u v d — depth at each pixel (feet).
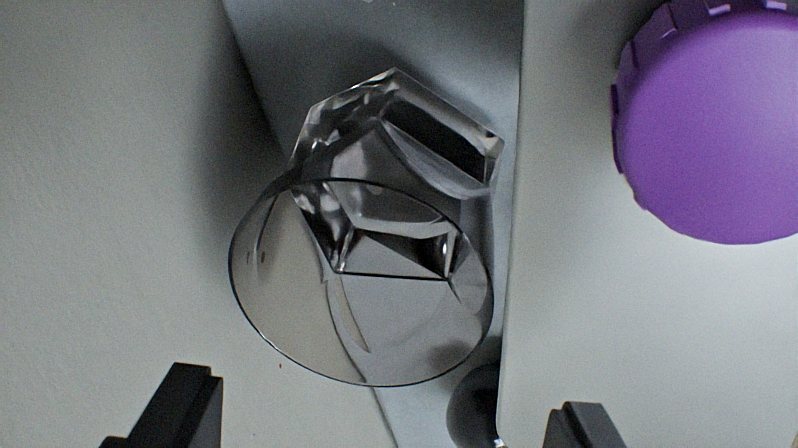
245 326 1.012
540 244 0.441
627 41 0.364
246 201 1.055
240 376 0.984
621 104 0.334
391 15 0.976
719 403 0.486
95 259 0.746
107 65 0.794
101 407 0.725
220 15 1.038
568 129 0.397
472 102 1.025
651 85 0.316
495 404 1.163
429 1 0.956
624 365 0.481
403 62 1.010
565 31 0.367
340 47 1.014
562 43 0.371
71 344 0.697
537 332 0.478
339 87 1.048
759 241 0.348
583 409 0.364
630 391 0.493
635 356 0.475
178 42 0.932
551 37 0.370
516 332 0.481
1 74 0.646
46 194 0.689
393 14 0.975
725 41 0.299
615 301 0.454
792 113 0.309
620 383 0.490
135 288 0.801
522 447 0.542
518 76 0.991
